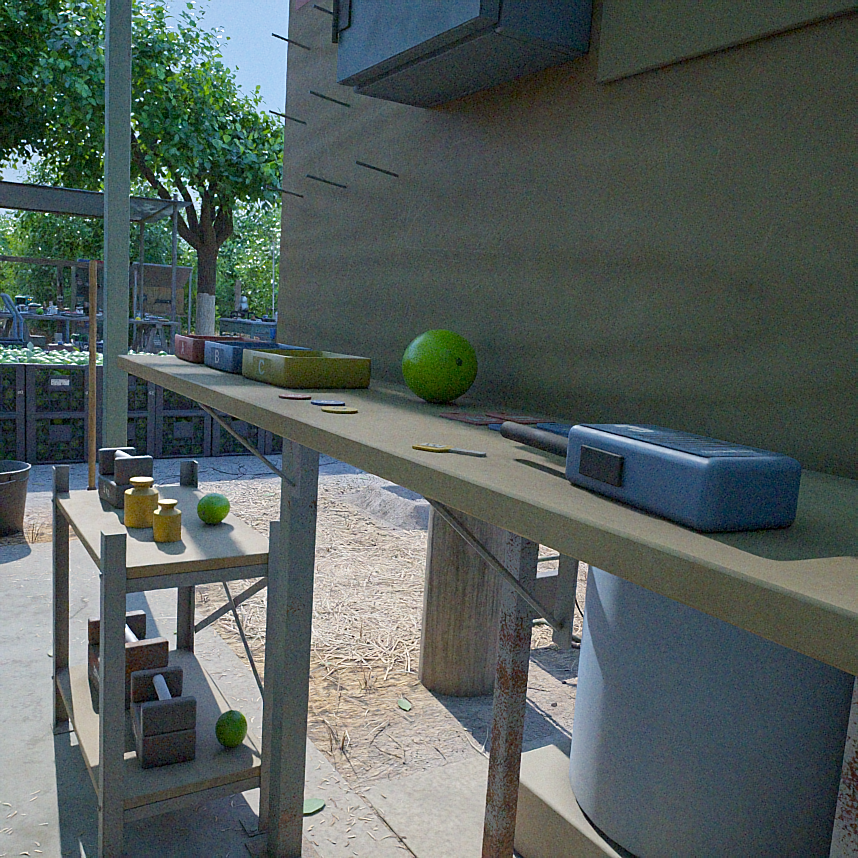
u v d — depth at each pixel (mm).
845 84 535
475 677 2182
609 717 1365
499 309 856
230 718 1591
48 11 10617
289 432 673
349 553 3398
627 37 685
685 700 1252
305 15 1257
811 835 1235
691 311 645
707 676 1231
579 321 754
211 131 11705
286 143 1331
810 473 547
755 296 596
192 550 1481
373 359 1094
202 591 2867
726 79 613
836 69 540
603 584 1386
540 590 2580
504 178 844
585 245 745
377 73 853
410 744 1935
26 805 1613
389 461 532
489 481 450
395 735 1967
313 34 1234
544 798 1495
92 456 3609
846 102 535
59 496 1810
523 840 1545
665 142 664
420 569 3245
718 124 620
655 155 673
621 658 1337
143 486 1607
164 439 5209
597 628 1402
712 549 338
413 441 575
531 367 814
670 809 1280
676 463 375
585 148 742
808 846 1237
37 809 1603
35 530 3362
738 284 608
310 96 1247
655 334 677
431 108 959
